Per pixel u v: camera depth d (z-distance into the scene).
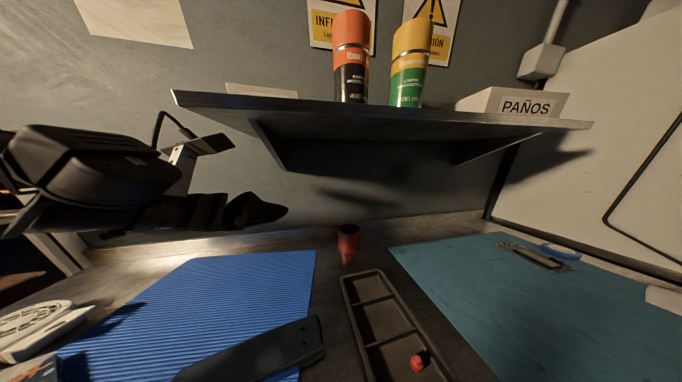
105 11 0.240
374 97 0.379
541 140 0.466
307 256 0.384
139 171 0.122
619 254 0.362
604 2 0.418
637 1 0.439
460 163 0.487
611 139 0.358
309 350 0.180
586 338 0.205
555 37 0.425
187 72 0.290
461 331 0.215
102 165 0.107
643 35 0.314
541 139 0.466
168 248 0.388
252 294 0.276
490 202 0.625
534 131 0.305
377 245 0.436
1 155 0.094
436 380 0.166
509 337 0.207
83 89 0.269
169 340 0.206
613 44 0.345
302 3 0.289
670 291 0.275
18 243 1.663
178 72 0.287
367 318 0.232
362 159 0.433
